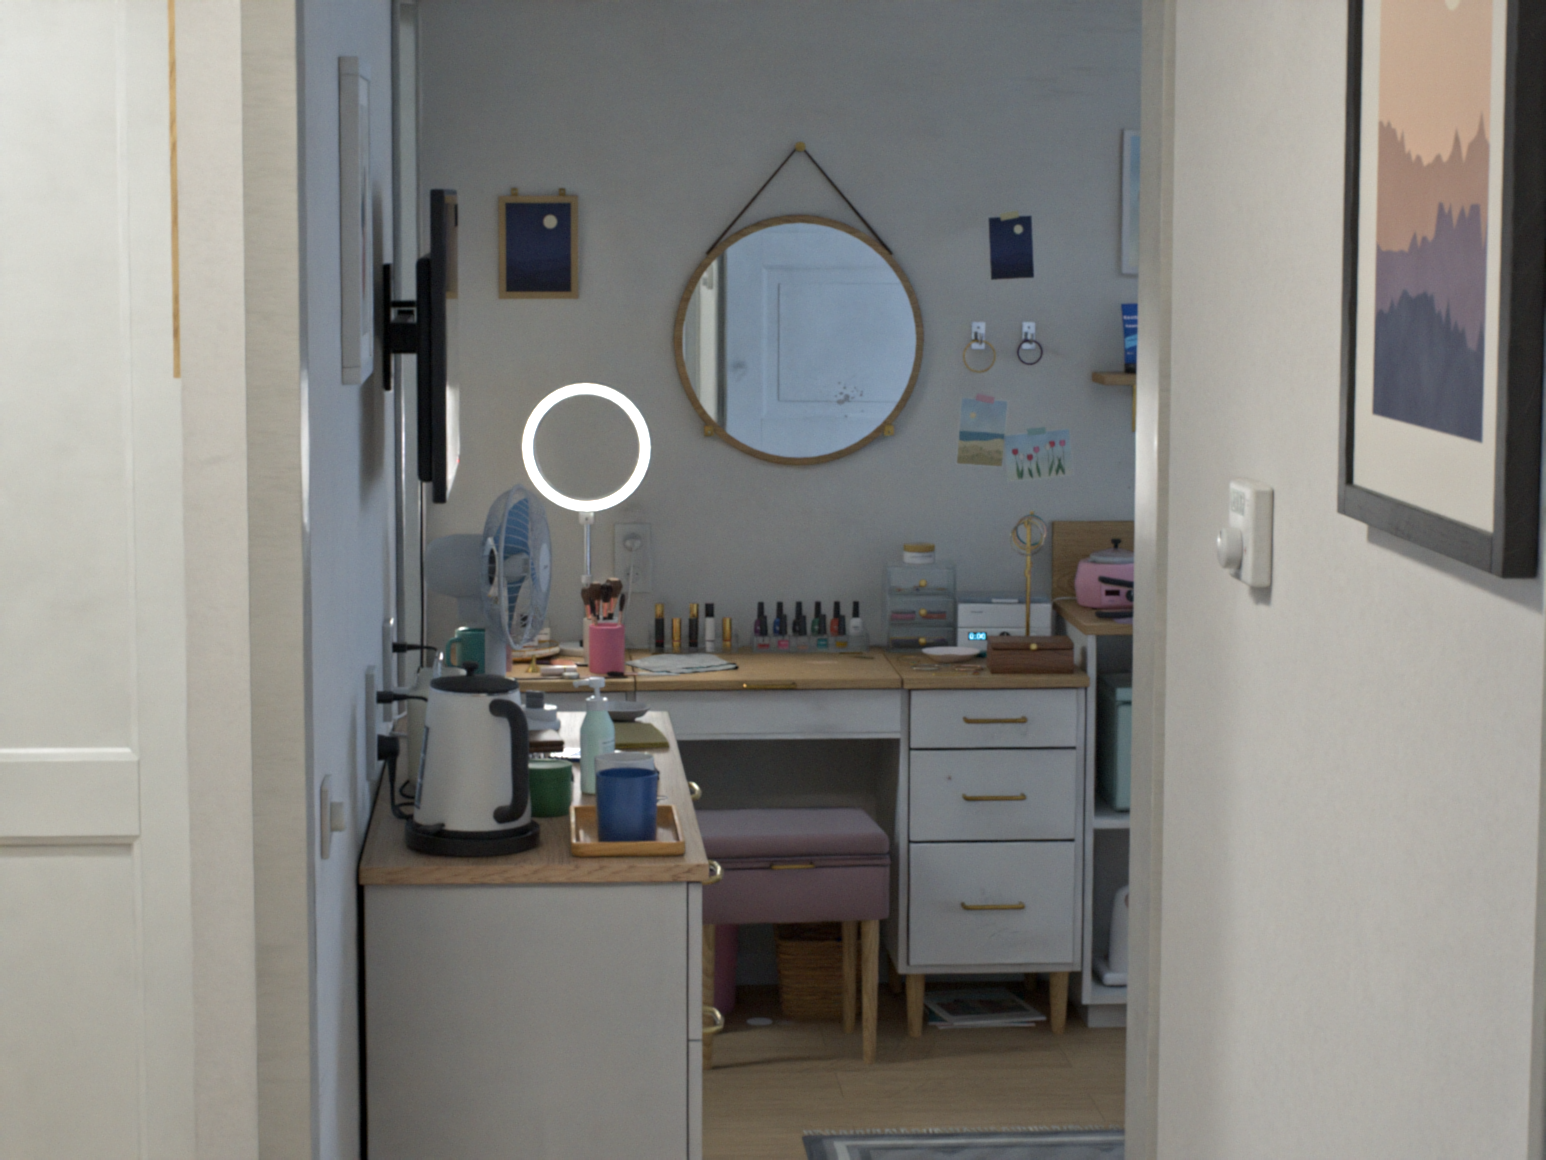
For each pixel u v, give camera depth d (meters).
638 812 4.317
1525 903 2.036
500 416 7.060
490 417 7.059
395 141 5.464
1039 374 7.127
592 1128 4.303
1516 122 1.971
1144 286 3.239
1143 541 3.253
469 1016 4.275
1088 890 6.795
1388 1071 2.368
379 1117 4.282
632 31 6.984
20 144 3.667
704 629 7.143
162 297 3.689
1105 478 7.163
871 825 6.581
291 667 3.146
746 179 7.036
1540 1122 1.961
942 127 7.051
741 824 6.590
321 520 3.625
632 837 4.319
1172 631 3.169
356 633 4.316
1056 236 7.094
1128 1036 3.349
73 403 3.704
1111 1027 6.870
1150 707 3.221
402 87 6.335
